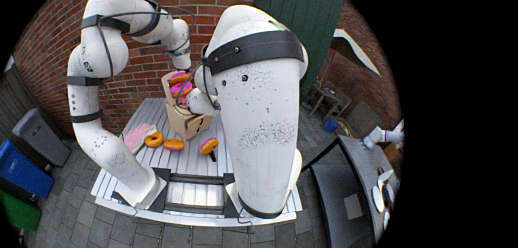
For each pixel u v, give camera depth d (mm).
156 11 144
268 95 67
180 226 1011
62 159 1293
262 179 106
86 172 1300
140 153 558
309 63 695
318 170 1127
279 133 76
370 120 1175
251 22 58
